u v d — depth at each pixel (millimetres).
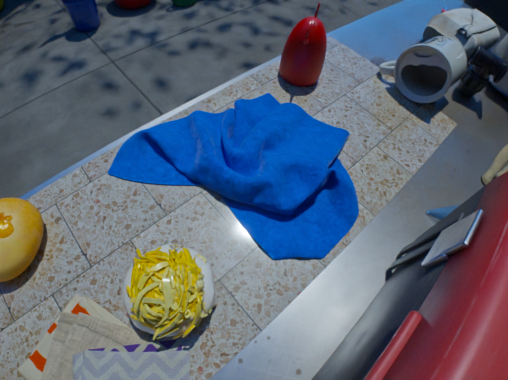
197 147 360
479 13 557
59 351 239
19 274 267
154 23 2026
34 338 248
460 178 390
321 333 276
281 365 259
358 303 293
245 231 324
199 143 356
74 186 336
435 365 119
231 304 283
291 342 270
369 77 486
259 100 430
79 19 1833
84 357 230
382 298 267
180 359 251
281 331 275
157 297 220
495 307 125
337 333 277
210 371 251
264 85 452
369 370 165
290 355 264
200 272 252
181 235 316
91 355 233
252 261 307
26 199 321
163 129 378
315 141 388
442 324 140
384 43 553
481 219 189
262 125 367
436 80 481
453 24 517
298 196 320
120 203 330
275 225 327
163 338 262
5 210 265
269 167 322
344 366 208
